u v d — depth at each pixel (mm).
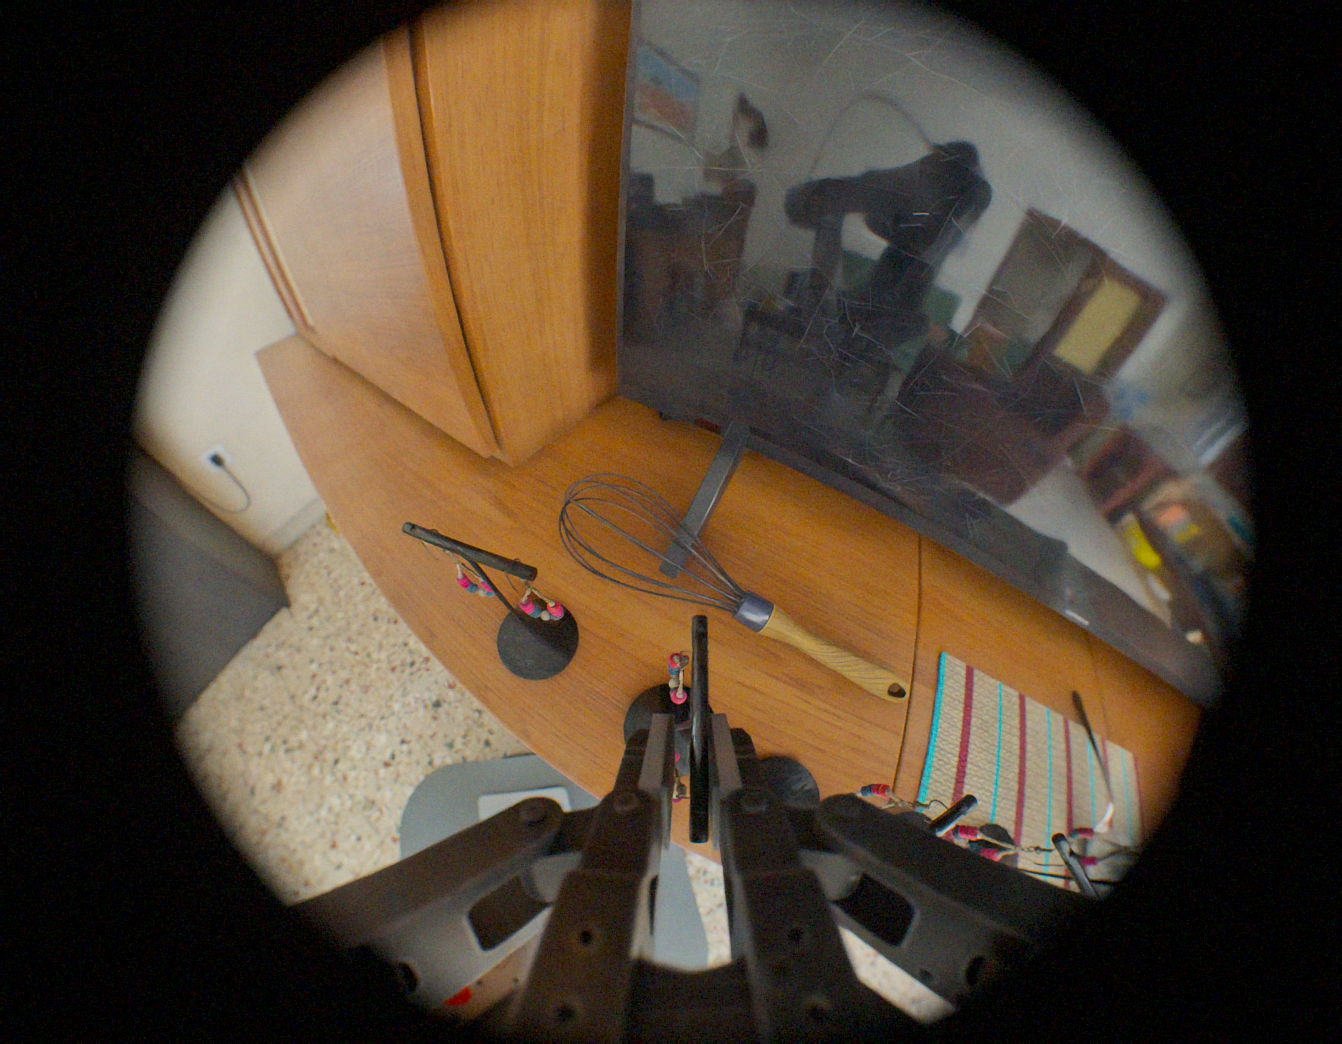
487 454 264
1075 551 148
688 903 295
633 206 159
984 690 194
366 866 334
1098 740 153
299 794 369
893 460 195
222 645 433
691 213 150
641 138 125
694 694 86
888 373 162
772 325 178
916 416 168
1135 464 99
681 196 144
